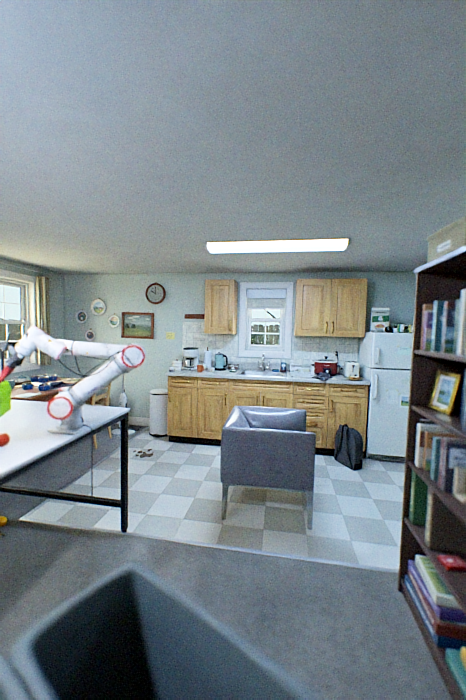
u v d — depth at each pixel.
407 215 2.047
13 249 3.199
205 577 1.806
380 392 3.400
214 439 3.855
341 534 2.218
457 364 1.615
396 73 0.930
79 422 1.670
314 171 1.510
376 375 3.370
